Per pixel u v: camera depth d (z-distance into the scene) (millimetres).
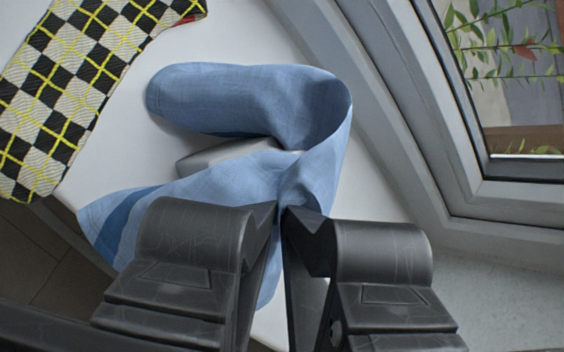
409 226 62
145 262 53
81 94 166
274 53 250
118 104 183
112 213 148
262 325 253
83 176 172
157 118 198
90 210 157
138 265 52
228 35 225
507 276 309
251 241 68
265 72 164
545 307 258
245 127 187
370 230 59
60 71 157
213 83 170
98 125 176
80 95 166
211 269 55
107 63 173
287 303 97
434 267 384
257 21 239
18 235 832
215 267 55
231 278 53
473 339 289
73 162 168
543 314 255
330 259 60
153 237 55
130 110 187
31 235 858
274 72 164
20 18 142
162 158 201
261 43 242
